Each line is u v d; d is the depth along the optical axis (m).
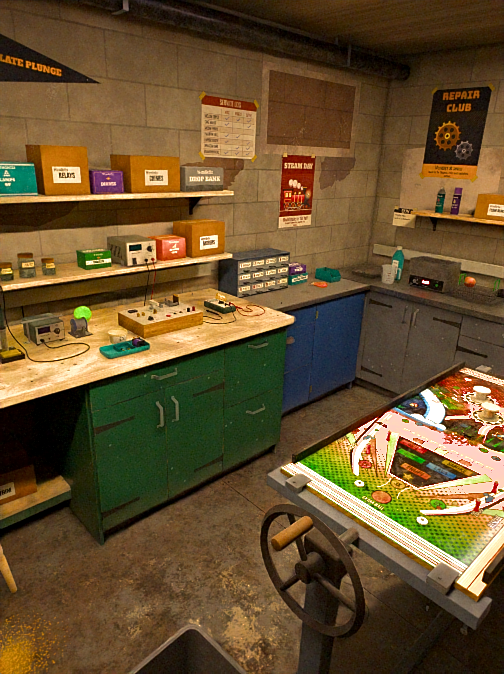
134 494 2.249
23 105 2.098
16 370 1.868
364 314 3.527
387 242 4.063
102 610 1.917
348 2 2.443
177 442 2.341
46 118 2.174
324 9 2.573
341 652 1.789
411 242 3.903
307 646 1.077
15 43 2.012
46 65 2.112
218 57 2.676
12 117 2.082
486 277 3.529
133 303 2.738
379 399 3.685
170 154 2.646
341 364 3.590
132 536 2.289
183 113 2.628
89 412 1.980
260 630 1.860
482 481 1.222
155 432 2.227
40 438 2.573
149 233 2.698
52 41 2.103
